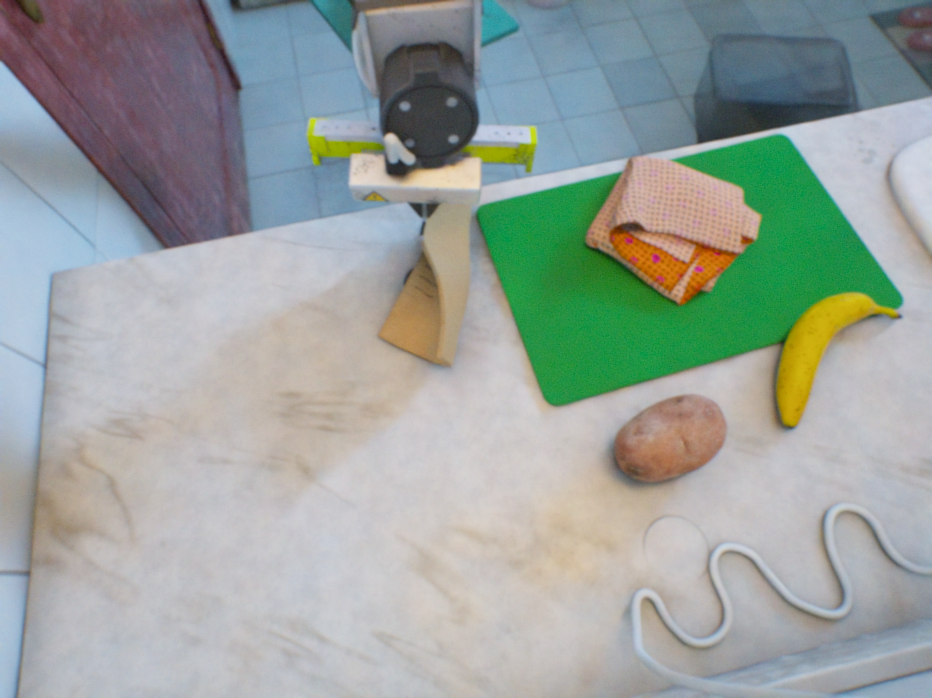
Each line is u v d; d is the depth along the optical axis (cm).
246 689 45.8
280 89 189.8
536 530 50.6
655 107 184.4
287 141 180.2
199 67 148.9
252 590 48.8
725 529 50.4
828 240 62.5
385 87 33.8
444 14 32.9
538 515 51.2
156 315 60.1
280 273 62.1
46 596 48.9
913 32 192.2
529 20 202.6
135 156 94.2
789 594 47.6
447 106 33.9
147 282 61.8
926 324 58.6
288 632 47.5
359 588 48.8
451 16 33.0
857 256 61.6
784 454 53.2
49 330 60.2
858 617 47.5
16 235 58.4
